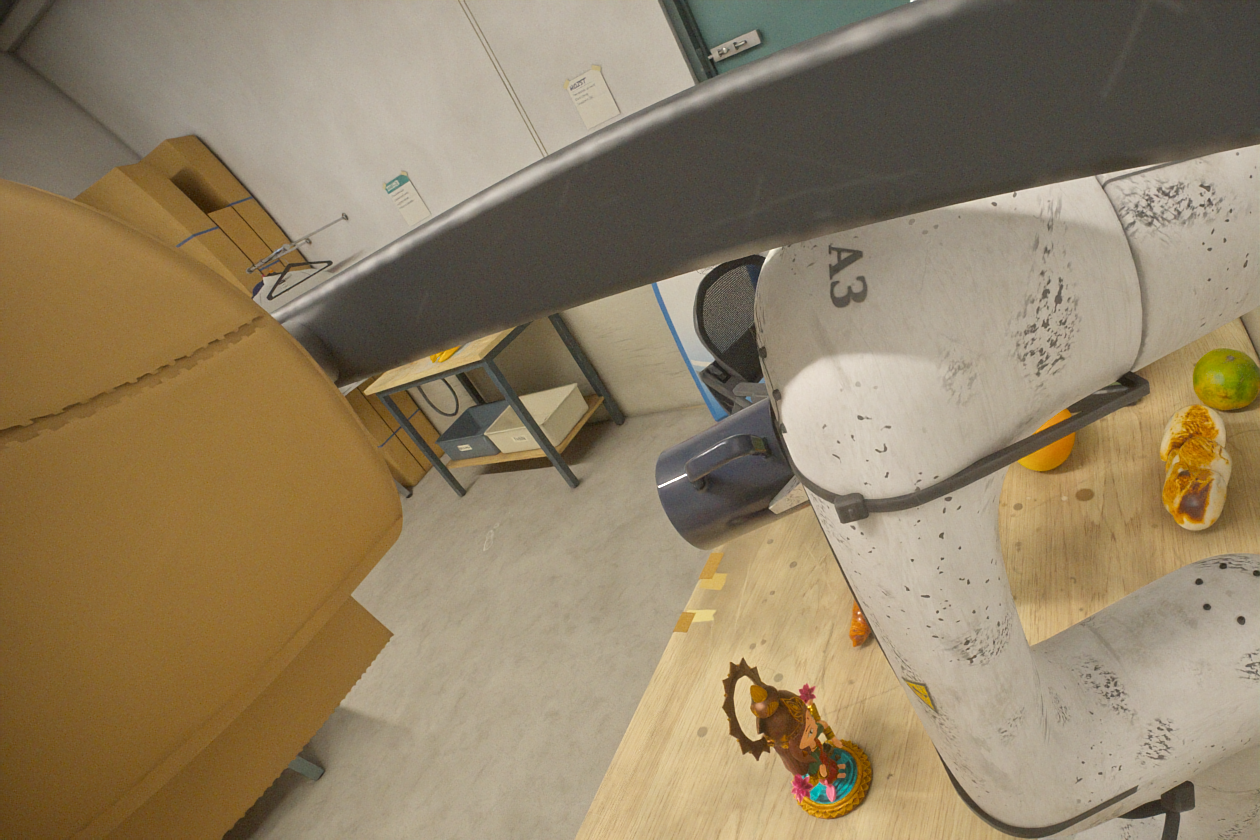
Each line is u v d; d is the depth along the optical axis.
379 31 2.278
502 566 2.711
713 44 2.112
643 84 2.177
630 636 2.077
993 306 0.131
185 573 0.106
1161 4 0.071
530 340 3.240
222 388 0.113
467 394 3.722
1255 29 0.069
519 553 2.743
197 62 2.634
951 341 0.132
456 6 2.131
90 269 0.107
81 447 0.097
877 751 0.546
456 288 0.141
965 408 0.138
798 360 0.144
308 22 2.337
